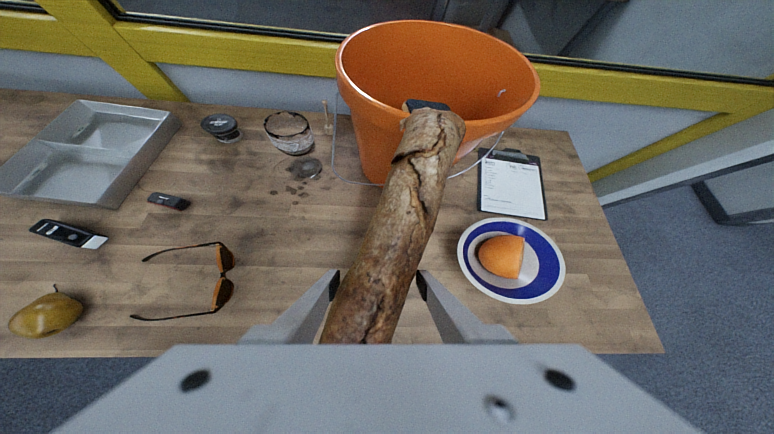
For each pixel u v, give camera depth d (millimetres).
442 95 426
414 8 2425
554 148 615
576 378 58
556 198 543
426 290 150
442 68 383
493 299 428
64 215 423
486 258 387
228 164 502
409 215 159
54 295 343
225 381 57
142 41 488
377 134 305
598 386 56
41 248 396
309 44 493
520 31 1765
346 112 711
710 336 1208
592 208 540
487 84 363
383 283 155
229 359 65
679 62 839
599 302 444
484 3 1848
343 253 440
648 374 1102
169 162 491
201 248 420
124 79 606
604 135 797
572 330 417
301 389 55
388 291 154
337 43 504
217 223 443
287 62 530
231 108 573
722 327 1235
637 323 433
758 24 673
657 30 911
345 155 542
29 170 446
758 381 1134
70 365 924
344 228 462
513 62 318
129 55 520
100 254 400
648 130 766
